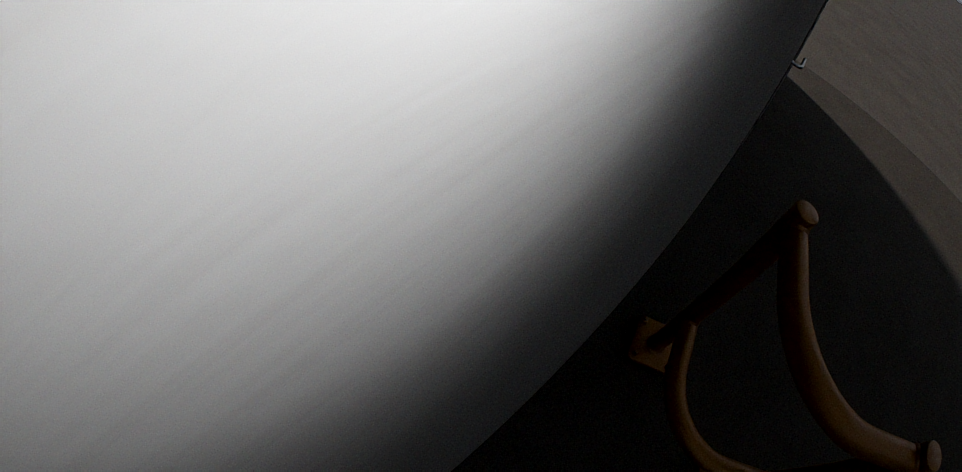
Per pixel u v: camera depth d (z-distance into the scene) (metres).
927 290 1.771
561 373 1.647
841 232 2.048
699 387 1.583
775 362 1.619
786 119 2.655
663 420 1.513
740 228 2.060
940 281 1.801
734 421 1.482
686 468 1.389
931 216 2.146
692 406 1.538
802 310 0.693
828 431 0.578
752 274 1.018
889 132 2.730
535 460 1.446
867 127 2.726
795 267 0.757
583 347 1.709
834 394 0.584
